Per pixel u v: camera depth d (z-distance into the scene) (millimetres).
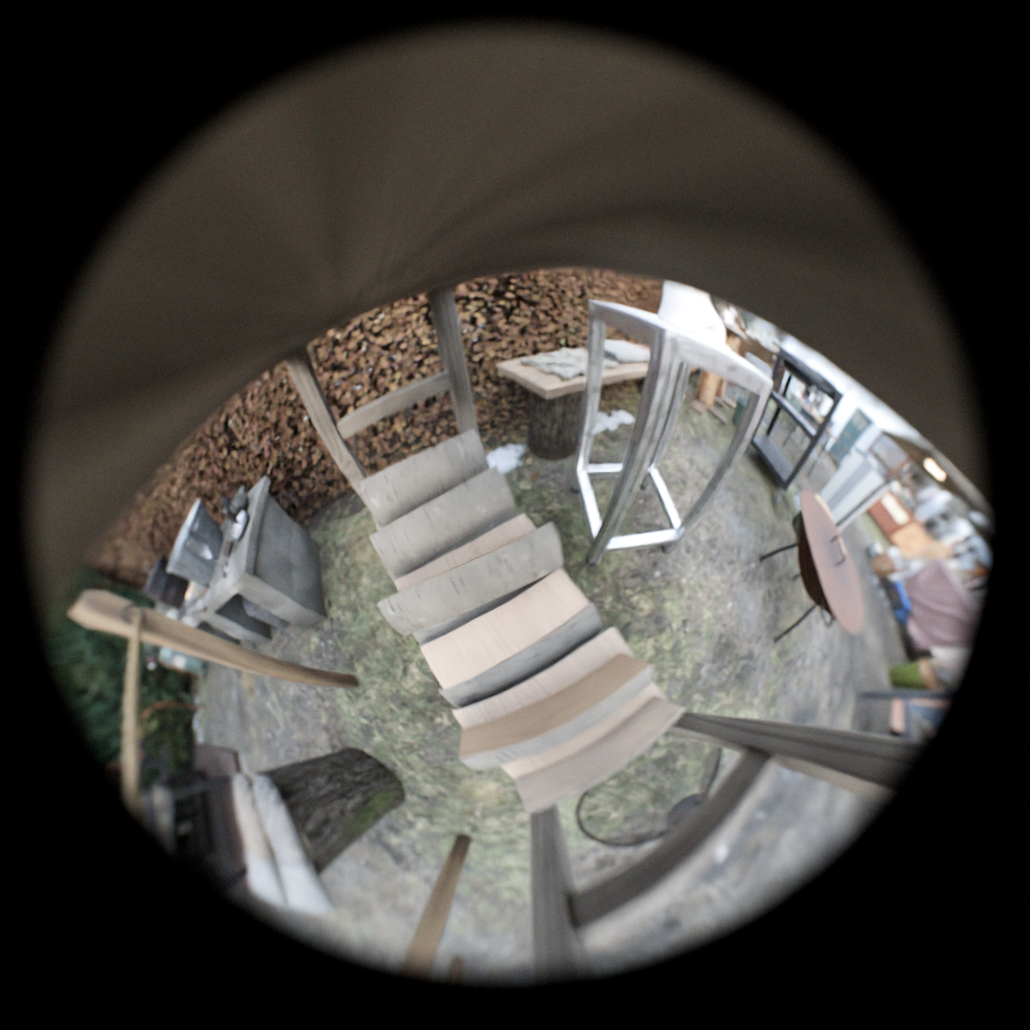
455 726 490
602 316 411
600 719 171
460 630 318
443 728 481
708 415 1483
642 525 917
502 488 415
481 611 354
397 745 393
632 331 310
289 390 635
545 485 1098
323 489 1063
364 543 977
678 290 220
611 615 710
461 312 829
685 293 213
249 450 580
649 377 307
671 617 651
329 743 297
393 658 656
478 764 132
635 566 810
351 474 466
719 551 762
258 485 566
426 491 462
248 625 451
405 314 718
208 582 250
